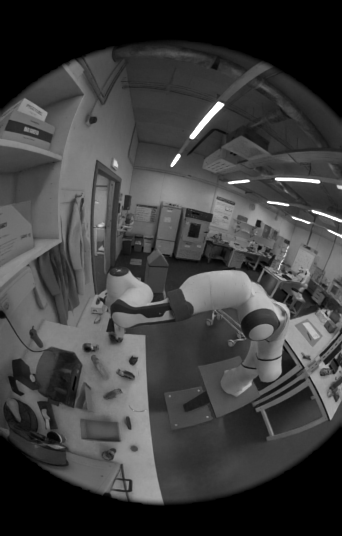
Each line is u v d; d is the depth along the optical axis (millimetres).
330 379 357
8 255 245
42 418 195
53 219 433
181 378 1337
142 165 3579
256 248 5577
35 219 409
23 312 504
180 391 1175
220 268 4696
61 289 896
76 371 471
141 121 1917
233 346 1841
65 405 304
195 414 926
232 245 4920
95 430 275
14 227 248
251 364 482
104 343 734
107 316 1847
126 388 523
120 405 433
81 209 1053
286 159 1246
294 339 911
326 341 806
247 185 4160
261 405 923
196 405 794
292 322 1151
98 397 437
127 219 3699
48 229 447
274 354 347
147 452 233
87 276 1490
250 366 478
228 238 5191
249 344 1883
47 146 223
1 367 212
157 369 1407
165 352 1646
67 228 989
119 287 443
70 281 1046
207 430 748
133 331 1860
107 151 1329
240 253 4770
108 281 441
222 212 4644
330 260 3181
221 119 1423
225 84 483
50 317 807
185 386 1245
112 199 2582
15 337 396
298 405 698
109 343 744
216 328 2168
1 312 274
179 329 2051
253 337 282
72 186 880
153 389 1169
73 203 988
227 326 2237
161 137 2743
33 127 109
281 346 340
